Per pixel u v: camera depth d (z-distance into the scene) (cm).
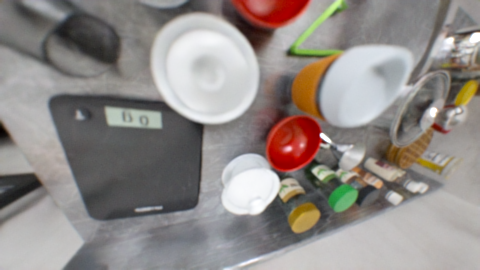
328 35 19.7
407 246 27.1
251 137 22.6
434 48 17.8
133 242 21.1
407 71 10.0
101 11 11.7
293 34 18.1
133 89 14.8
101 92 14.0
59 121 12.5
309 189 34.8
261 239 23.5
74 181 16.4
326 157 31.7
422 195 39.7
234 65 10.6
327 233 25.7
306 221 20.5
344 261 23.9
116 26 12.4
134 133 15.1
